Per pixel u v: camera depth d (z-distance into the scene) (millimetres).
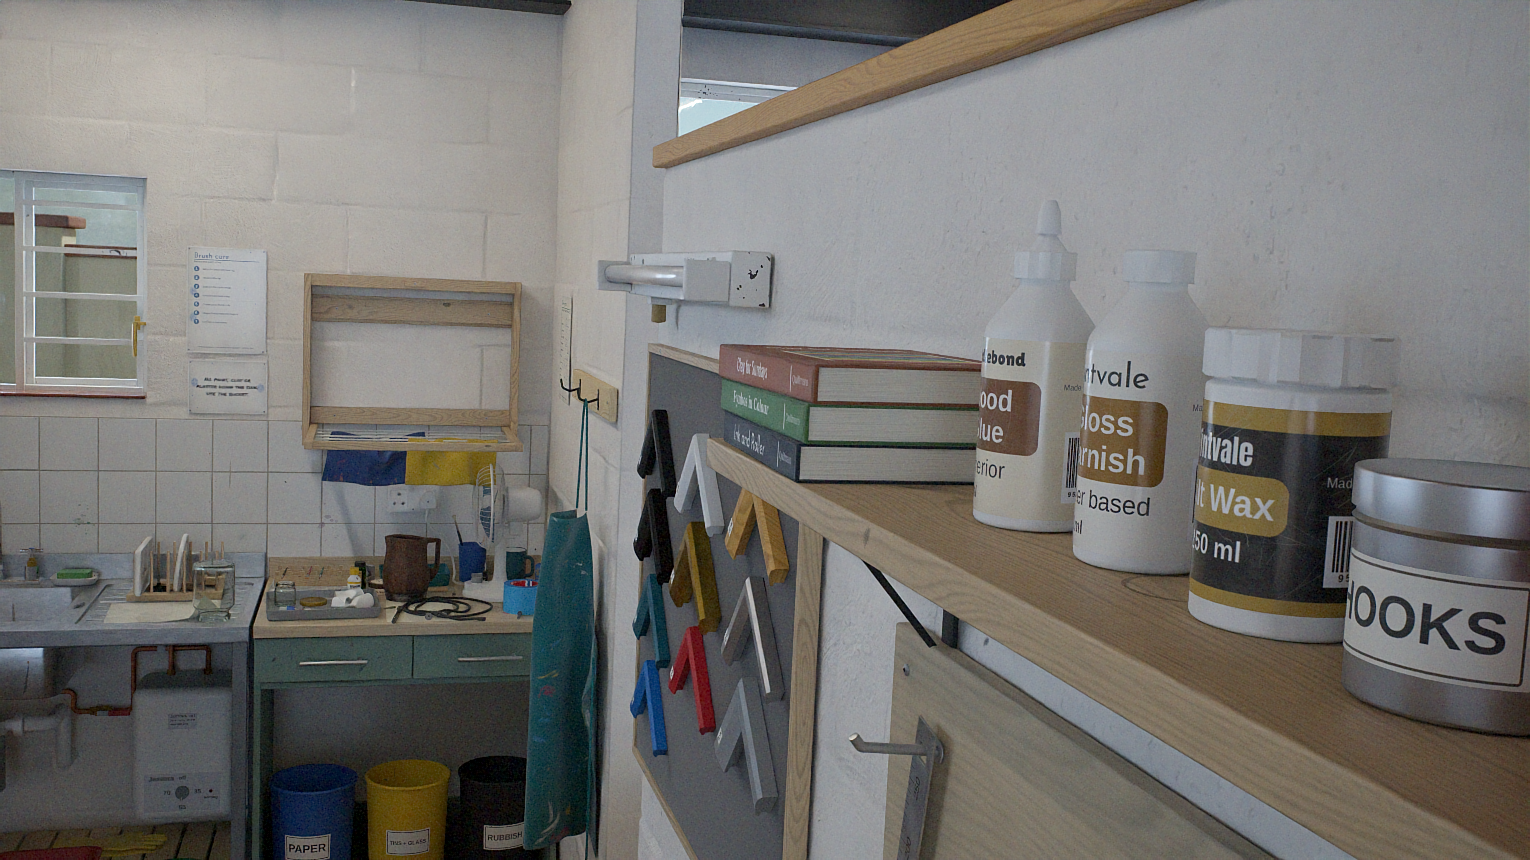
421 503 4225
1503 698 401
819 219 1378
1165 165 778
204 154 4034
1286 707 423
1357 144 627
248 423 4137
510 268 4296
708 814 1683
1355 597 435
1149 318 610
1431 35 585
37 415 3995
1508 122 545
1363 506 429
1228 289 722
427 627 3737
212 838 4149
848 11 4373
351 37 4103
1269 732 400
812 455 848
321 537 4229
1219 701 426
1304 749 385
